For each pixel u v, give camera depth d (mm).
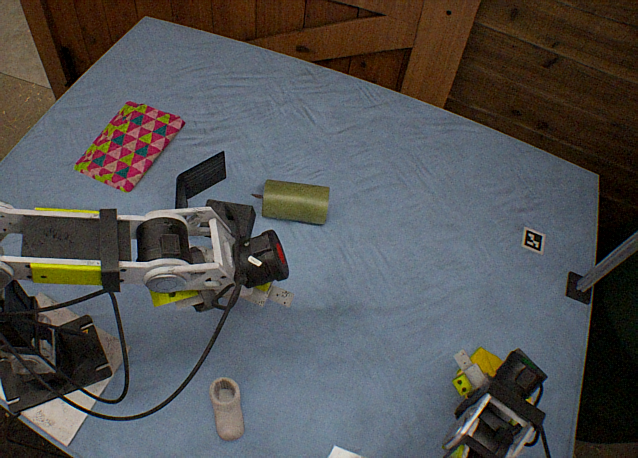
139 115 1156
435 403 770
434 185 1043
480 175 1057
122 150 1093
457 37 1106
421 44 1174
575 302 861
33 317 648
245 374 818
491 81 1231
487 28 1118
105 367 806
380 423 757
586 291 861
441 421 750
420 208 1009
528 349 813
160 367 826
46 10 1733
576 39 1003
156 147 1096
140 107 1171
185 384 506
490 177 1053
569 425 721
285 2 1290
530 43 1082
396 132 1134
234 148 1111
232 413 741
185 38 1353
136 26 1397
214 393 765
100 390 790
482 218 990
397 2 1113
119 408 781
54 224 489
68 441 733
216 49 1319
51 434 739
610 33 948
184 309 891
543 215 989
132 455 732
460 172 1063
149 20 1413
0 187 1061
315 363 826
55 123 1173
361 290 905
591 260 916
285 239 973
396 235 972
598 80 1050
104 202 1032
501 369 566
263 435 754
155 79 1253
